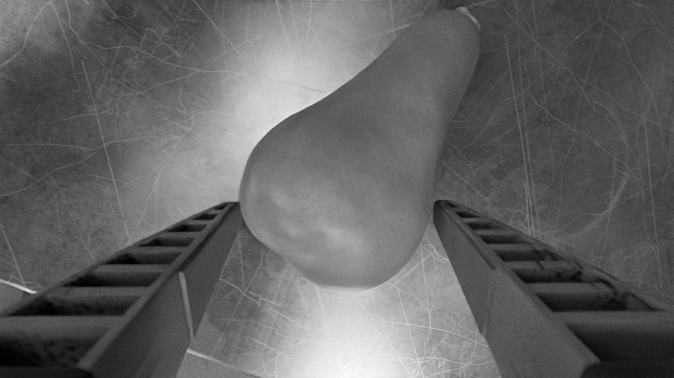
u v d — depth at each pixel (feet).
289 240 0.372
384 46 0.550
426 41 0.447
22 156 0.546
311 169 0.355
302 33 0.543
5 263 0.561
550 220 0.589
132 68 0.539
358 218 0.354
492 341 0.292
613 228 0.595
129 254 0.314
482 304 0.303
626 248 0.599
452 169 0.574
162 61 0.540
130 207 0.560
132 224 0.563
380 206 0.360
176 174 0.558
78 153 0.548
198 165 0.557
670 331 0.220
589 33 0.560
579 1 0.555
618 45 0.564
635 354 0.225
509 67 0.561
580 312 0.225
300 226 0.356
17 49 0.530
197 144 0.554
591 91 0.570
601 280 0.269
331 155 0.360
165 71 0.541
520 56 0.560
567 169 0.581
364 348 0.599
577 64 0.564
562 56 0.562
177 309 0.281
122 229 0.563
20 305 0.235
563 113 0.572
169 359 0.267
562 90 0.568
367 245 0.364
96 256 0.566
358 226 0.355
